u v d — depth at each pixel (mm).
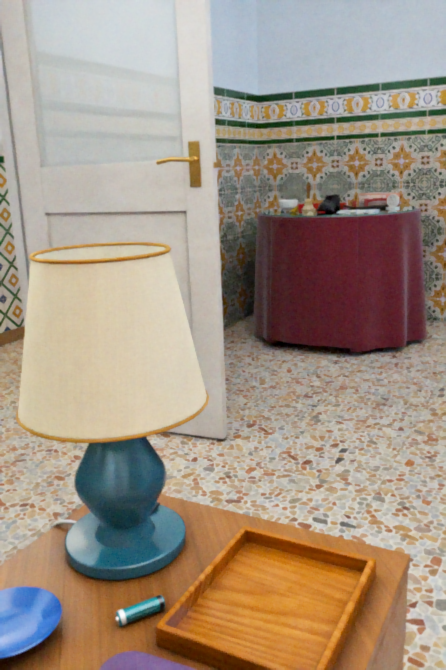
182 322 663
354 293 3208
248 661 540
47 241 2433
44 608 631
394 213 3210
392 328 3301
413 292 3379
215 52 3657
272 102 4160
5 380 3161
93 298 599
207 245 2171
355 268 3182
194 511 820
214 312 2225
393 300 3269
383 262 3221
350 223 3137
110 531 721
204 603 639
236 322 4165
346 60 3884
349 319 3237
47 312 613
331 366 3169
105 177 2263
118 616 612
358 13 3786
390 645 649
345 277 3197
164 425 628
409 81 3736
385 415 2523
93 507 693
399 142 3845
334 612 618
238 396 2803
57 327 608
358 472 2065
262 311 3596
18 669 568
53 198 2373
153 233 2258
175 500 850
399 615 681
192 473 2105
